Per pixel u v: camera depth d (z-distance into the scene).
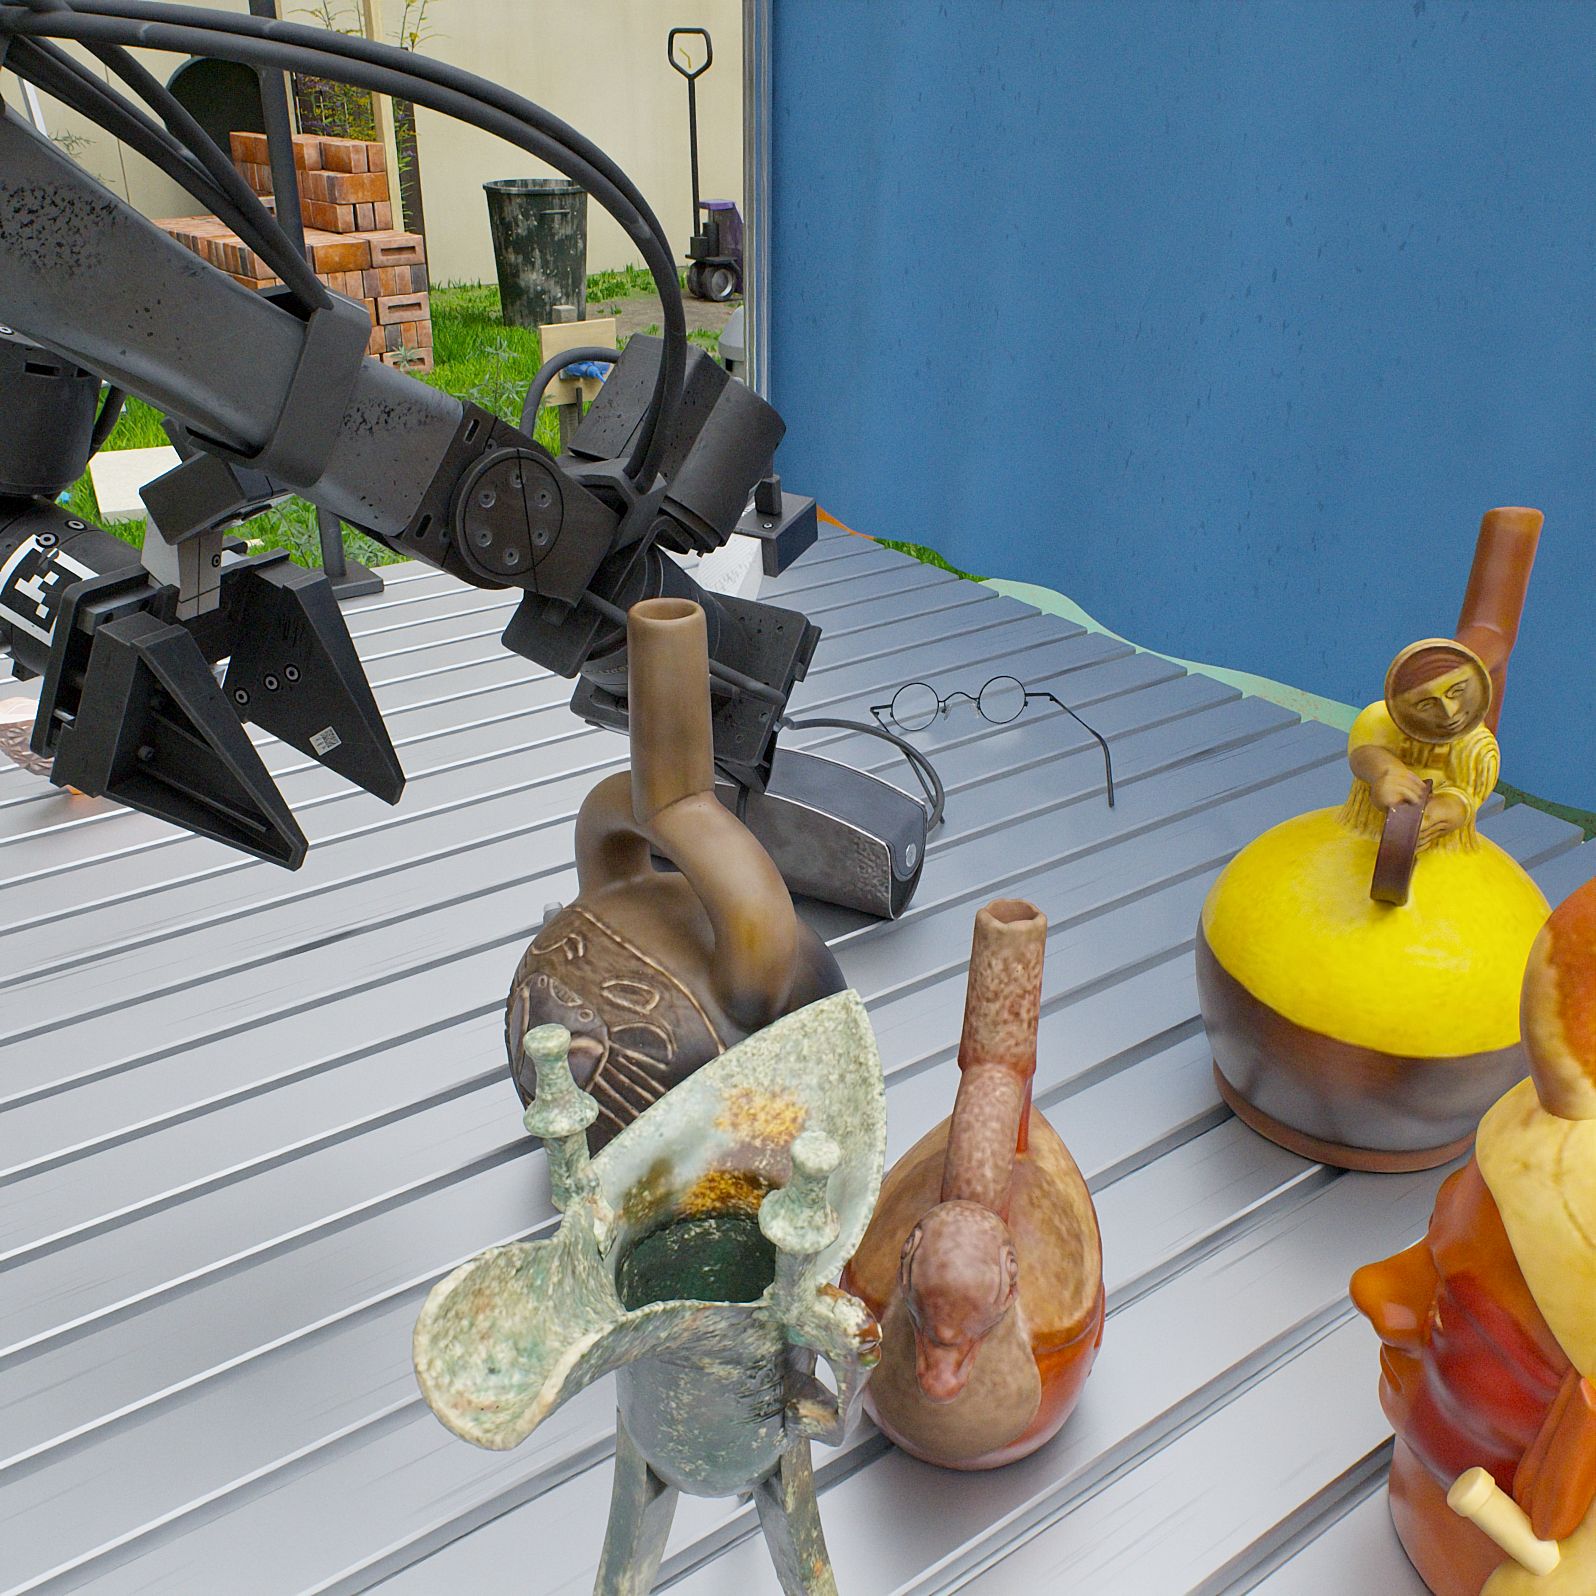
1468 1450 0.439
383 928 0.810
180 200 7.037
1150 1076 0.703
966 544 1.334
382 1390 0.538
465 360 6.151
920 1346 0.452
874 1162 0.394
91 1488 0.501
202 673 0.560
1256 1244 0.606
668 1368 0.379
